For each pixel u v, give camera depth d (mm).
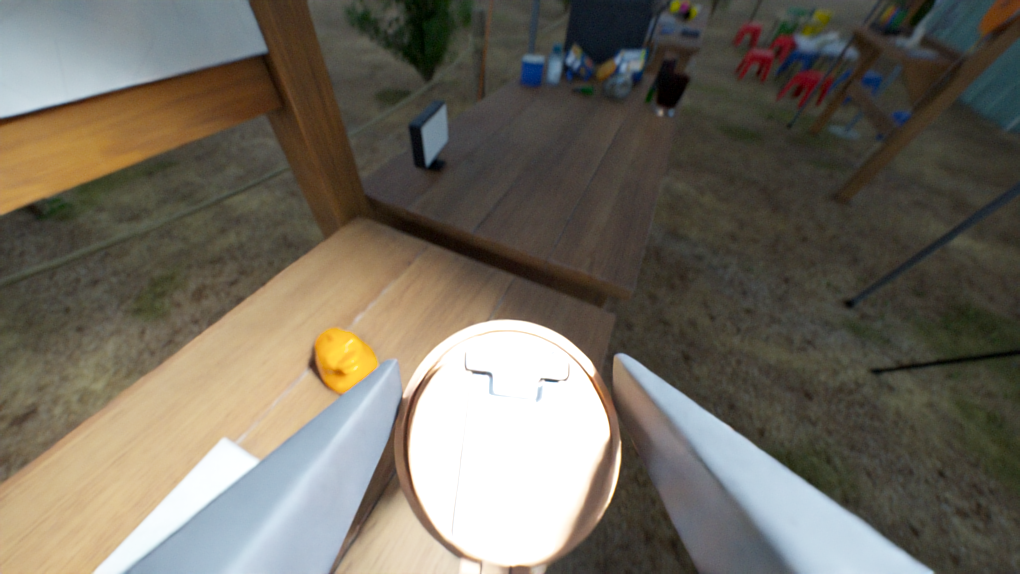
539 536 75
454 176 790
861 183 2126
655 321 1478
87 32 294
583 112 1102
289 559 51
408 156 846
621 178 817
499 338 110
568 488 79
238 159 2272
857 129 3140
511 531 75
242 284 1520
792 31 5527
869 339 1462
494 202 723
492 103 1121
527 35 5234
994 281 1758
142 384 417
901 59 1765
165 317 1381
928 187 2428
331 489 64
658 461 74
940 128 3253
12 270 1517
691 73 4182
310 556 56
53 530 317
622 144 948
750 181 2374
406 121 2818
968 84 1676
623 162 874
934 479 1085
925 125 1835
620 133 999
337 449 67
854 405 1248
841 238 1958
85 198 1904
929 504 1035
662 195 2195
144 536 314
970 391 1309
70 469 352
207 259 1617
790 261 1797
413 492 96
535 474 79
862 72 2611
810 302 1593
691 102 3451
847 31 6744
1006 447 1166
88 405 1128
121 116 342
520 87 1245
